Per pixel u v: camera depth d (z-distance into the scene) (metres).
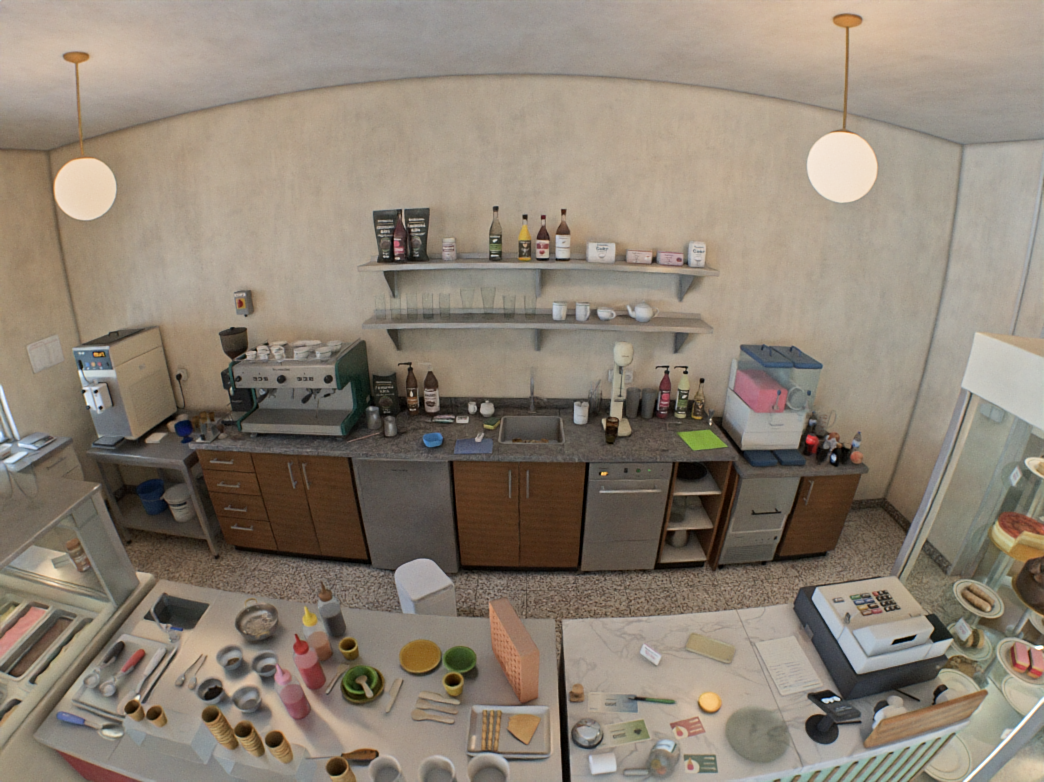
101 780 0.900
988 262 2.305
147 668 1.080
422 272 2.770
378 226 2.531
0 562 0.836
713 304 2.839
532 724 1.094
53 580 1.314
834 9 1.148
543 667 1.286
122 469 3.319
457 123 2.446
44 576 1.318
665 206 2.623
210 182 2.511
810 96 2.179
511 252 2.731
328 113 2.396
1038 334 1.966
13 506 1.057
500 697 1.185
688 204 2.615
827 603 1.266
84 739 0.839
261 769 0.899
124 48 1.247
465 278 2.787
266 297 2.807
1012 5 0.795
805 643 1.301
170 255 2.675
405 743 1.030
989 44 1.044
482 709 1.140
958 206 2.503
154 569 2.623
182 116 2.336
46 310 2.526
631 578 2.872
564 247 2.566
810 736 0.995
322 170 2.524
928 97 1.717
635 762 0.992
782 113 2.383
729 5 1.282
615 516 2.702
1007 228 2.118
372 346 2.939
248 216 2.607
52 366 2.613
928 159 2.420
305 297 2.813
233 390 2.710
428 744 1.034
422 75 2.297
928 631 1.021
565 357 2.970
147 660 1.125
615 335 2.918
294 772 0.884
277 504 2.686
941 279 2.726
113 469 3.252
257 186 2.540
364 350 2.833
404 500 2.643
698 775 0.943
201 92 2.003
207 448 2.489
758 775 0.921
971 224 2.410
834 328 2.882
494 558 2.811
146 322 2.845
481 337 2.922
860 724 1.001
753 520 2.745
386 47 1.801
